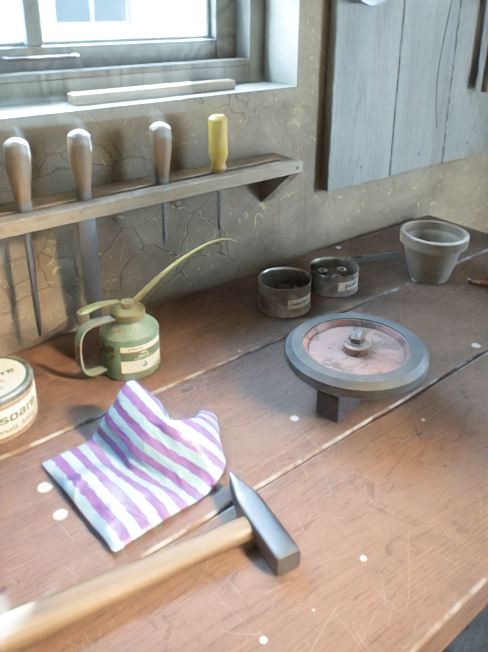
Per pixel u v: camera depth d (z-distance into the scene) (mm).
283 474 654
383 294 1045
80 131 802
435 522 592
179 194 899
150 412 654
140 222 964
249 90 1033
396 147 1285
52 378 806
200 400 766
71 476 627
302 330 782
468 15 1313
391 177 1340
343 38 1100
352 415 741
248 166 1017
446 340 905
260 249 1147
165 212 928
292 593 520
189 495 617
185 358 853
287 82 1104
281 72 1110
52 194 855
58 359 848
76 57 914
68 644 478
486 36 1377
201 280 1076
